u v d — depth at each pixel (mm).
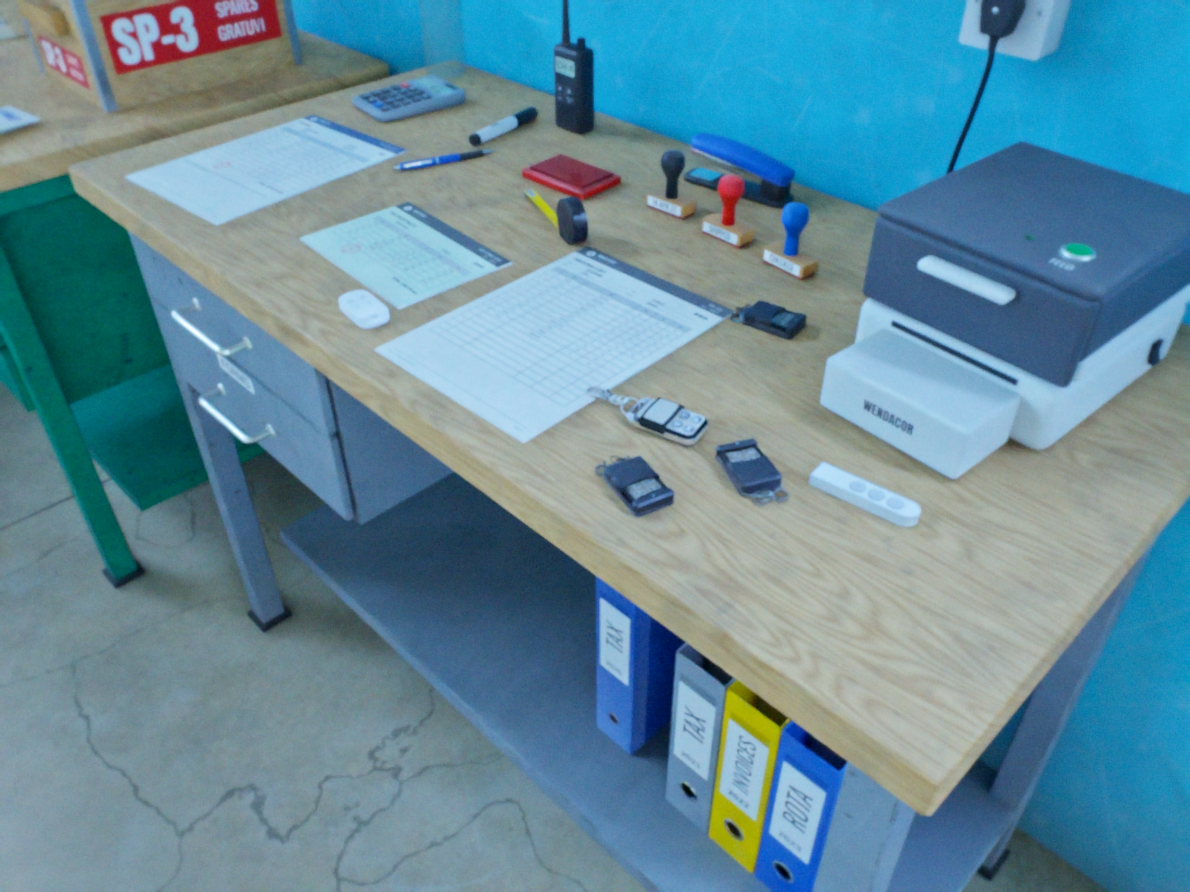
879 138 1169
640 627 1264
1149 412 868
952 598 693
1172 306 852
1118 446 829
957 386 805
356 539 1784
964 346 827
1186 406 875
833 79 1178
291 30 1745
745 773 1186
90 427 2047
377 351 941
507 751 1452
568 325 977
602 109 1483
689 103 1356
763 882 1277
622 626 1275
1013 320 776
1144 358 872
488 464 812
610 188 1242
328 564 1734
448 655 1574
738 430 846
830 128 1211
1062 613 682
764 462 791
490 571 1721
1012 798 1353
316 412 1121
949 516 760
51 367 1638
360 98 1466
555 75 1361
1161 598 1169
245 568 1741
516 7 1520
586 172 1245
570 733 1459
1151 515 762
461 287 1042
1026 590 699
